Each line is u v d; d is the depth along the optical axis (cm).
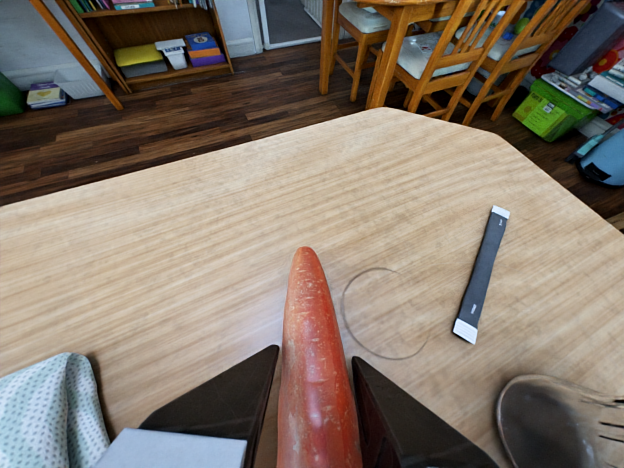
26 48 147.8
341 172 18.4
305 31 228.2
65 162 132.2
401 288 14.0
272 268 14.2
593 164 142.2
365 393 8.1
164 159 137.3
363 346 12.4
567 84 150.5
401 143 20.5
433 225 16.4
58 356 10.2
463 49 107.0
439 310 13.5
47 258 13.9
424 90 117.3
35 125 145.3
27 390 9.1
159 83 171.1
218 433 5.1
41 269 13.5
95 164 132.7
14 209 15.3
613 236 16.7
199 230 15.3
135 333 12.1
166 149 141.3
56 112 152.1
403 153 19.9
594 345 13.0
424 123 22.1
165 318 12.6
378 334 12.7
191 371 11.4
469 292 13.6
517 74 158.7
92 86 156.2
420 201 17.4
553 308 13.9
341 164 18.9
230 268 14.1
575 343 13.0
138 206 15.9
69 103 156.8
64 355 10.2
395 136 20.9
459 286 14.3
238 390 6.7
